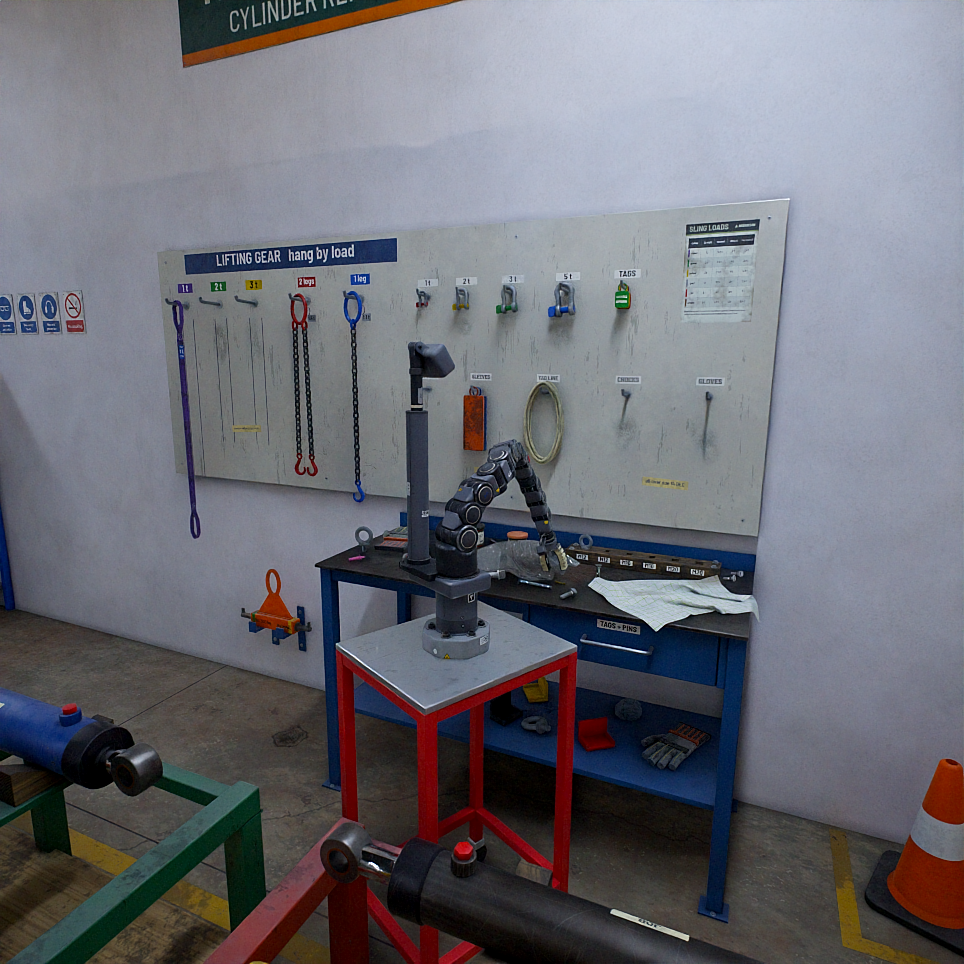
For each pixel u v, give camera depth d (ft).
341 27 7.799
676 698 7.528
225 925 5.740
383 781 7.716
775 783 7.222
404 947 4.797
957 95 5.555
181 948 4.732
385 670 4.630
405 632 5.275
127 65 9.294
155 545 10.830
